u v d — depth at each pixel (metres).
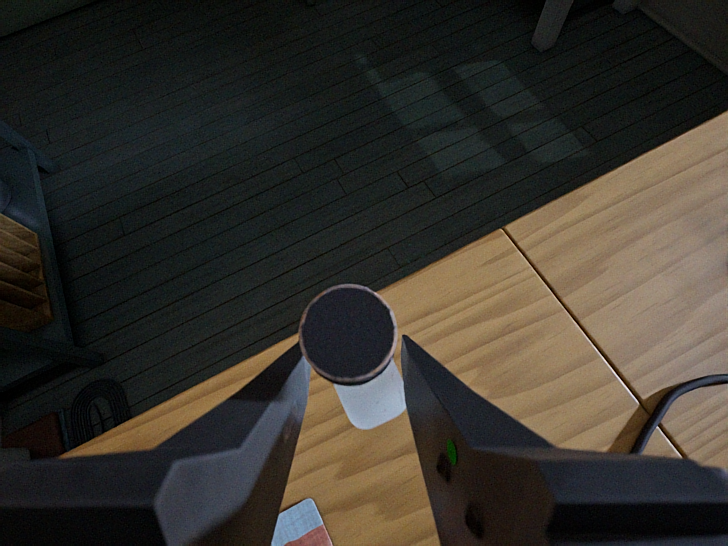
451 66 1.575
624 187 0.321
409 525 0.240
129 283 1.298
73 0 1.875
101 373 1.185
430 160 1.401
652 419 0.249
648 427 0.247
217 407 0.082
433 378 0.095
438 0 1.739
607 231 0.307
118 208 1.423
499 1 1.706
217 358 1.175
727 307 0.277
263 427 0.080
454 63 1.580
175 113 1.589
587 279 0.293
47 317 1.088
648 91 1.448
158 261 1.323
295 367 0.100
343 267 1.262
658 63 1.498
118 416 1.123
